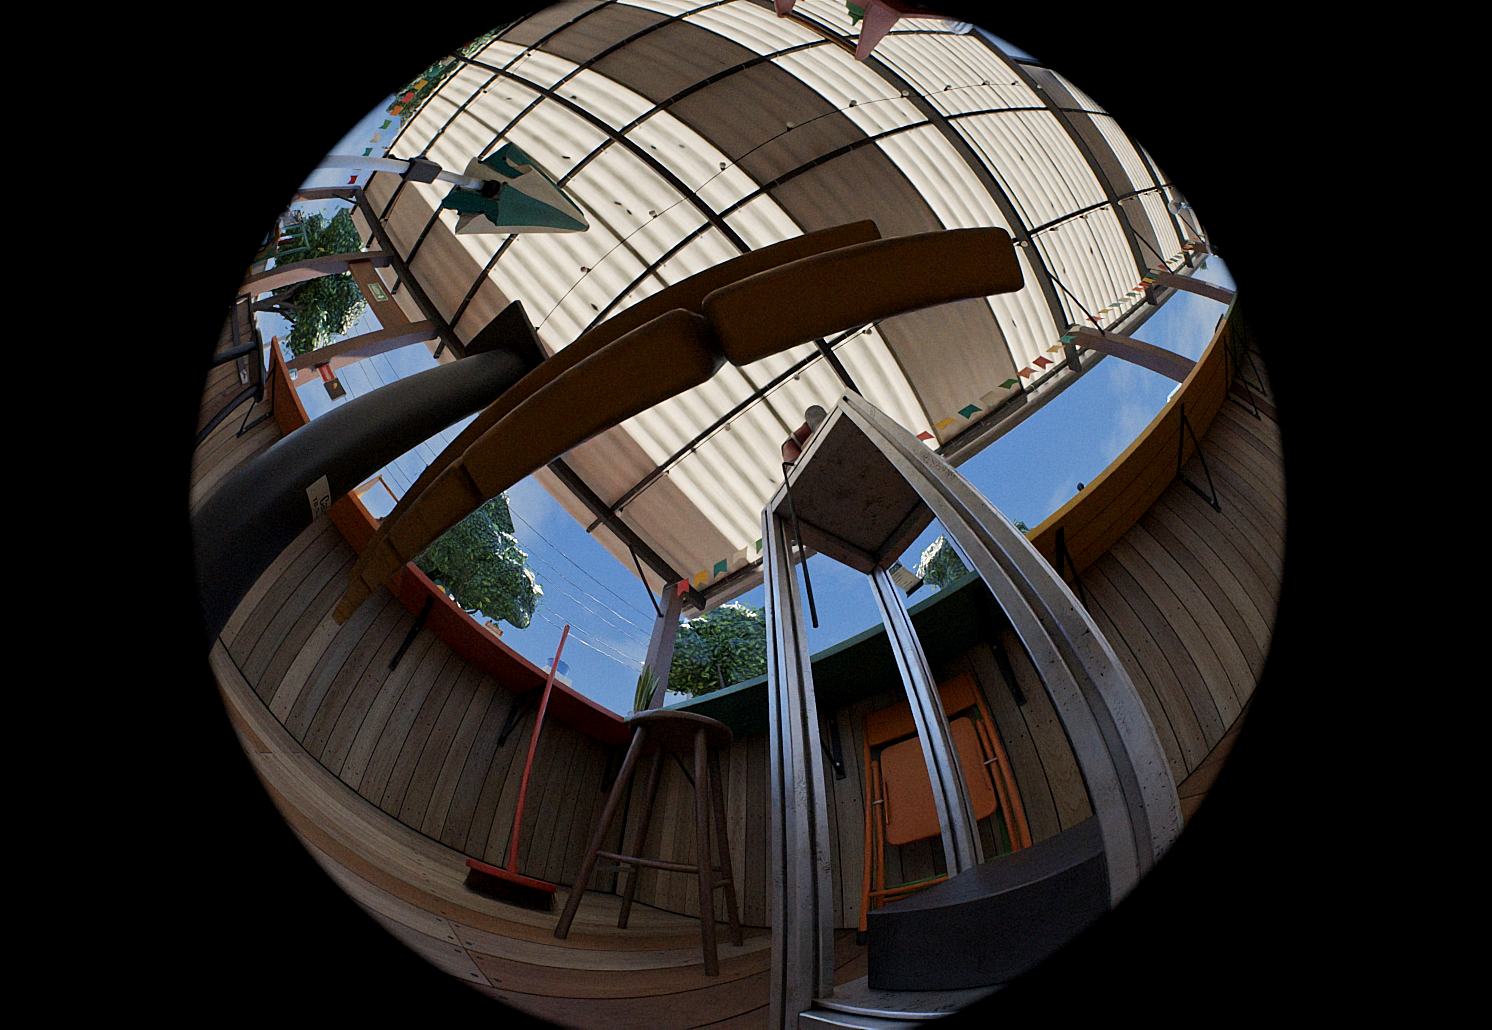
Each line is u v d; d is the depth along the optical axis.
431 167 0.276
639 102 1.078
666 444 2.579
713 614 7.560
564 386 0.083
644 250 1.838
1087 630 0.106
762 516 0.715
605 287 1.956
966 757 0.634
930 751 0.381
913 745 0.791
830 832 0.778
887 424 0.404
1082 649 0.105
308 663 0.433
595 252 1.820
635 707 1.638
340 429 0.102
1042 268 1.372
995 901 0.062
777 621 0.450
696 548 3.077
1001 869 0.113
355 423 0.113
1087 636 0.105
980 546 0.208
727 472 2.704
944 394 2.245
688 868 0.451
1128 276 1.126
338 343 0.875
